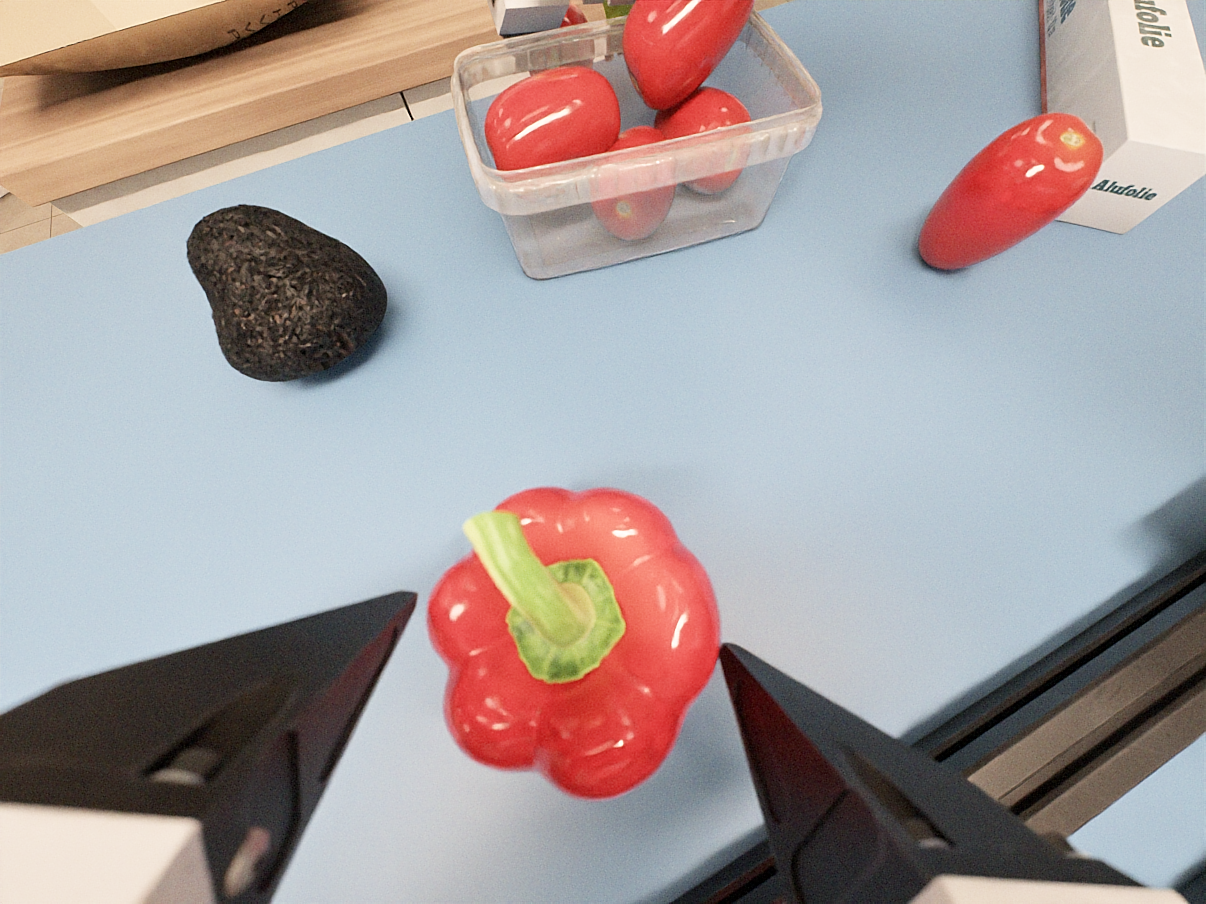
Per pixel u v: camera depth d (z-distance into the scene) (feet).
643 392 0.753
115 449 0.740
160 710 0.169
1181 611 0.518
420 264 0.885
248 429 0.747
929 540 0.641
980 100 1.041
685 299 0.830
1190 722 0.462
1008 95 1.045
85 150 1.412
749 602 0.615
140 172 1.519
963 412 0.720
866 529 0.650
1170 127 0.739
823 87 1.078
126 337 0.834
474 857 0.513
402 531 0.670
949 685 0.568
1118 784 0.443
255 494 0.700
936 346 0.772
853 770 0.241
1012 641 0.586
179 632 0.621
